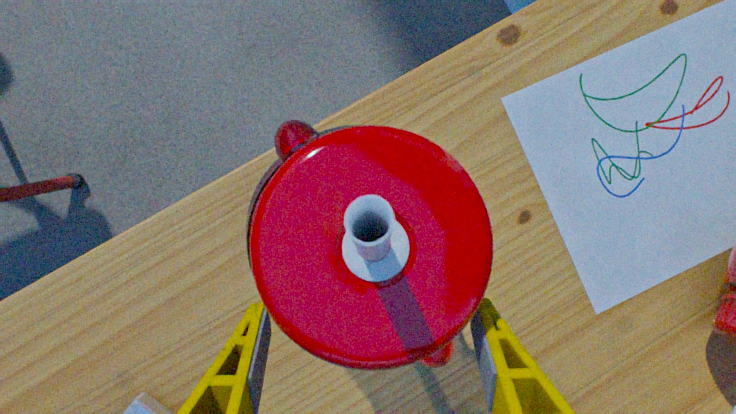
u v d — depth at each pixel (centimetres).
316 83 105.2
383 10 106.8
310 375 29.6
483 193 30.8
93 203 100.8
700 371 31.7
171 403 28.9
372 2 106.6
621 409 31.2
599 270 31.3
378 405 29.9
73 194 100.6
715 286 31.9
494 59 31.1
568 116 31.3
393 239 14.7
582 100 31.4
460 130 30.8
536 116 31.2
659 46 32.0
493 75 31.0
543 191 31.1
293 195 14.5
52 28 100.9
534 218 31.0
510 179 31.0
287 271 14.4
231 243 29.4
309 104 105.0
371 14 106.6
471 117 30.8
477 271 14.9
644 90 31.8
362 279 14.7
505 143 31.0
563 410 13.6
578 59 31.5
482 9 108.7
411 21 107.3
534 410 14.9
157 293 29.0
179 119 102.7
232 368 15.8
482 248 14.9
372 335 14.6
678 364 31.6
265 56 104.5
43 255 99.8
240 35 104.1
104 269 28.8
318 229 14.5
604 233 31.4
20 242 99.5
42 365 28.4
